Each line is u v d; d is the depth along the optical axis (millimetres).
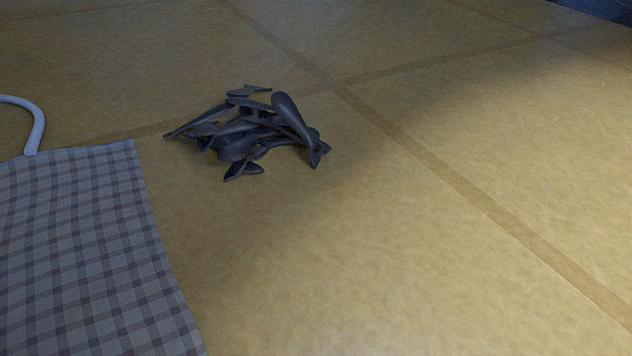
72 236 499
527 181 644
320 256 502
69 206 541
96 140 681
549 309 453
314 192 599
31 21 1162
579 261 513
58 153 614
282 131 680
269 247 510
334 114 788
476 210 583
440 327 430
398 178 635
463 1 1553
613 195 626
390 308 447
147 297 436
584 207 599
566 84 964
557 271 498
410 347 411
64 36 1070
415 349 409
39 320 406
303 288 463
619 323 441
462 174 651
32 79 857
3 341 385
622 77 1024
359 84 901
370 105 824
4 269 453
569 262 511
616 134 782
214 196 581
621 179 661
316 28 1198
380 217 563
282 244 515
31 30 1101
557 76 1001
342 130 742
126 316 416
